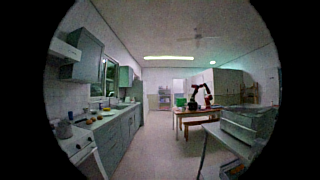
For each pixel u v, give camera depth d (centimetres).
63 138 34.1
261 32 136.3
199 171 79.3
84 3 76.2
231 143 44.6
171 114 458.2
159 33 229.5
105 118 104.3
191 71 601.2
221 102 330.7
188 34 231.2
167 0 121.6
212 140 180.1
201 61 470.2
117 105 212.0
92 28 120.1
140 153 149.2
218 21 160.7
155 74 592.8
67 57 51.4
